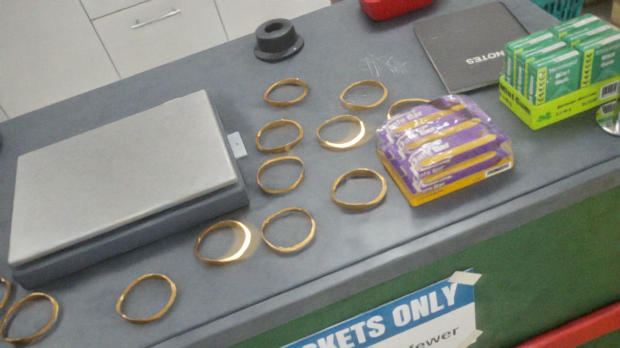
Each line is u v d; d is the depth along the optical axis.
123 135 0.843
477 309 0.776
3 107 1.990
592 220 0.734
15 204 0.777
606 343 0.977
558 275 0.790
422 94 0.854
